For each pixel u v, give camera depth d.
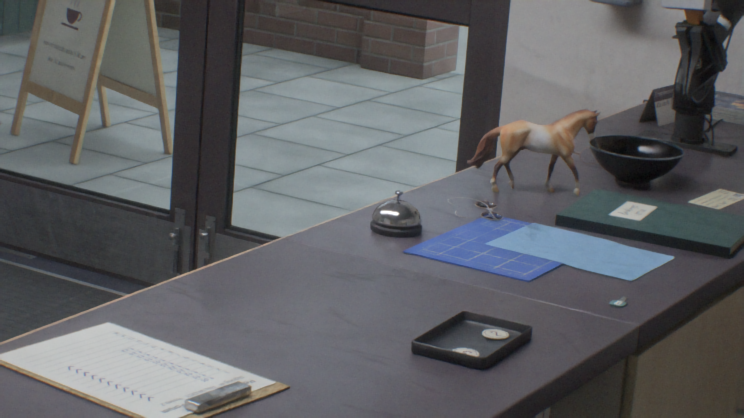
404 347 2.656
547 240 3.204
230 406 2.387
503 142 3.464
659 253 3.193
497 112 4.958
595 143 3.665
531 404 2.529
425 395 2.485
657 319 2.883
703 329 3.066
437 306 2.838
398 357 2.615
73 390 2.395
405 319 2.771
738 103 4.293
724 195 3.596
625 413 2.860
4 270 5.756
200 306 2.757
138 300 2.761
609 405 2.866
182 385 2.439
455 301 2.867
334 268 2.979
